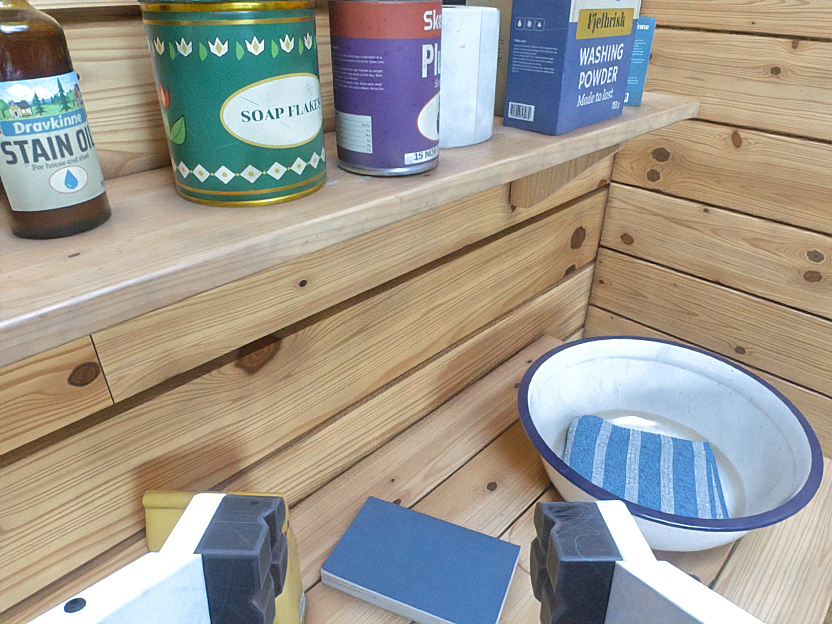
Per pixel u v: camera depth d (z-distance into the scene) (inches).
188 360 19.23
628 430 29.45
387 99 14.20
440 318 29.33
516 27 19.03
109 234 11.80
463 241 28.33
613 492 25.65
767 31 28.70
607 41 20.03
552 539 3.42
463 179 15.82
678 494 25.58
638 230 37.88
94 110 14.38
